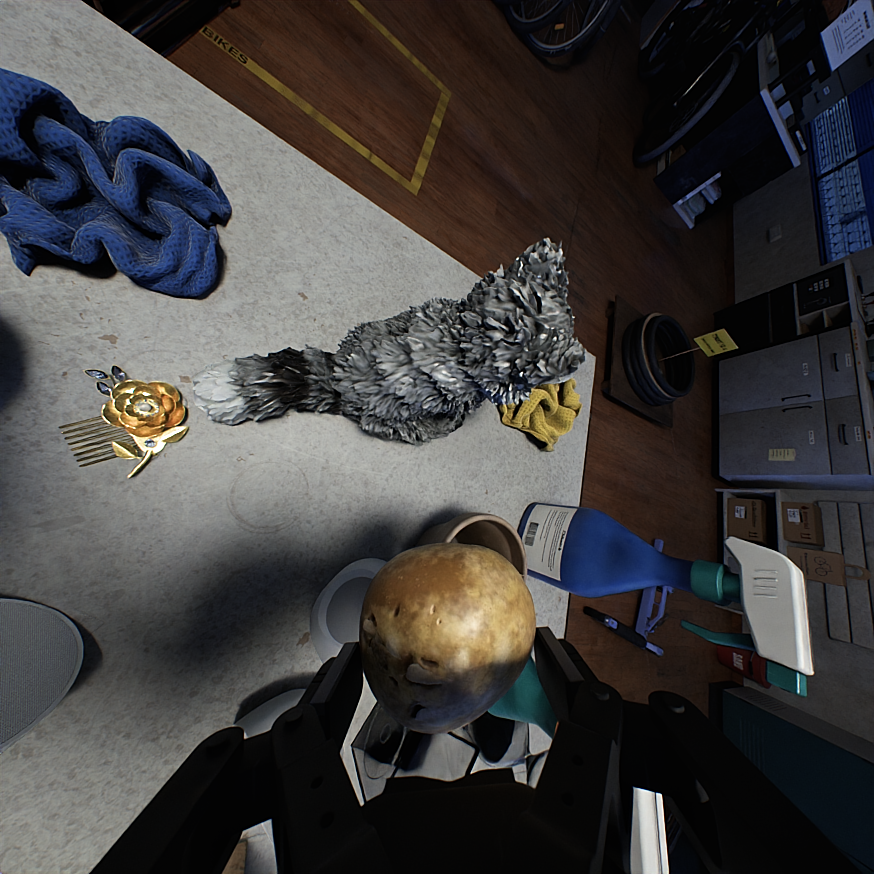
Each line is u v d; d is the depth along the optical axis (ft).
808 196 10.197
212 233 0.835
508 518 1.385
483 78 5.950
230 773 0.251
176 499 0.824
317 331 1.059
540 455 1.534
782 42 8.153
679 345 7.348
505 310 0.742
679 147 9.094
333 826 0.182
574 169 7.196
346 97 4.407
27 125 0.669
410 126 4.924
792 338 8.392
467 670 0.331
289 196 1.065
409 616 0.350
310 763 0.224
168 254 0.811
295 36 4.128
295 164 1.088
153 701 0.758
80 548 0.727
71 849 0.670
